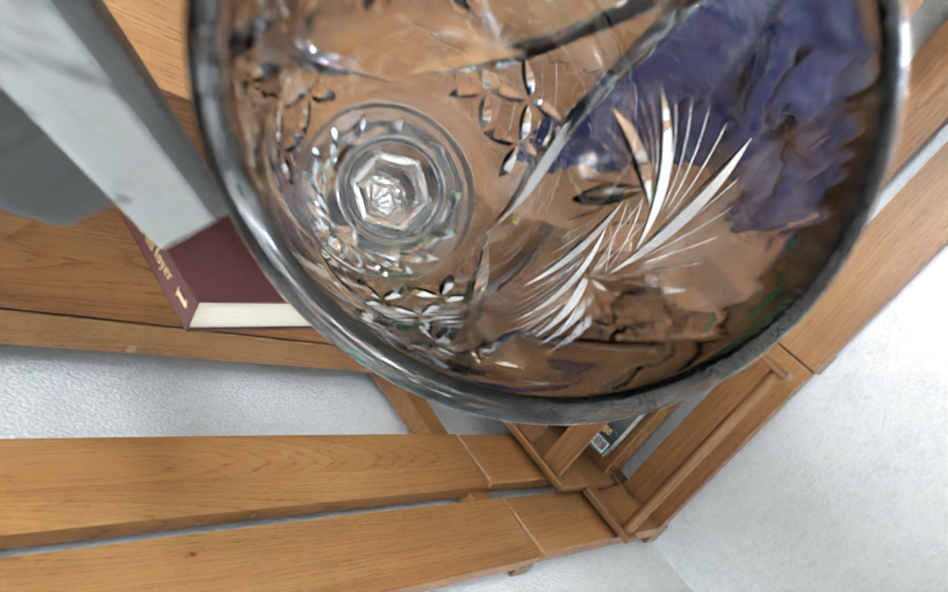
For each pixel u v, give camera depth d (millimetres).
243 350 1144
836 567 1405
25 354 993
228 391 1172
